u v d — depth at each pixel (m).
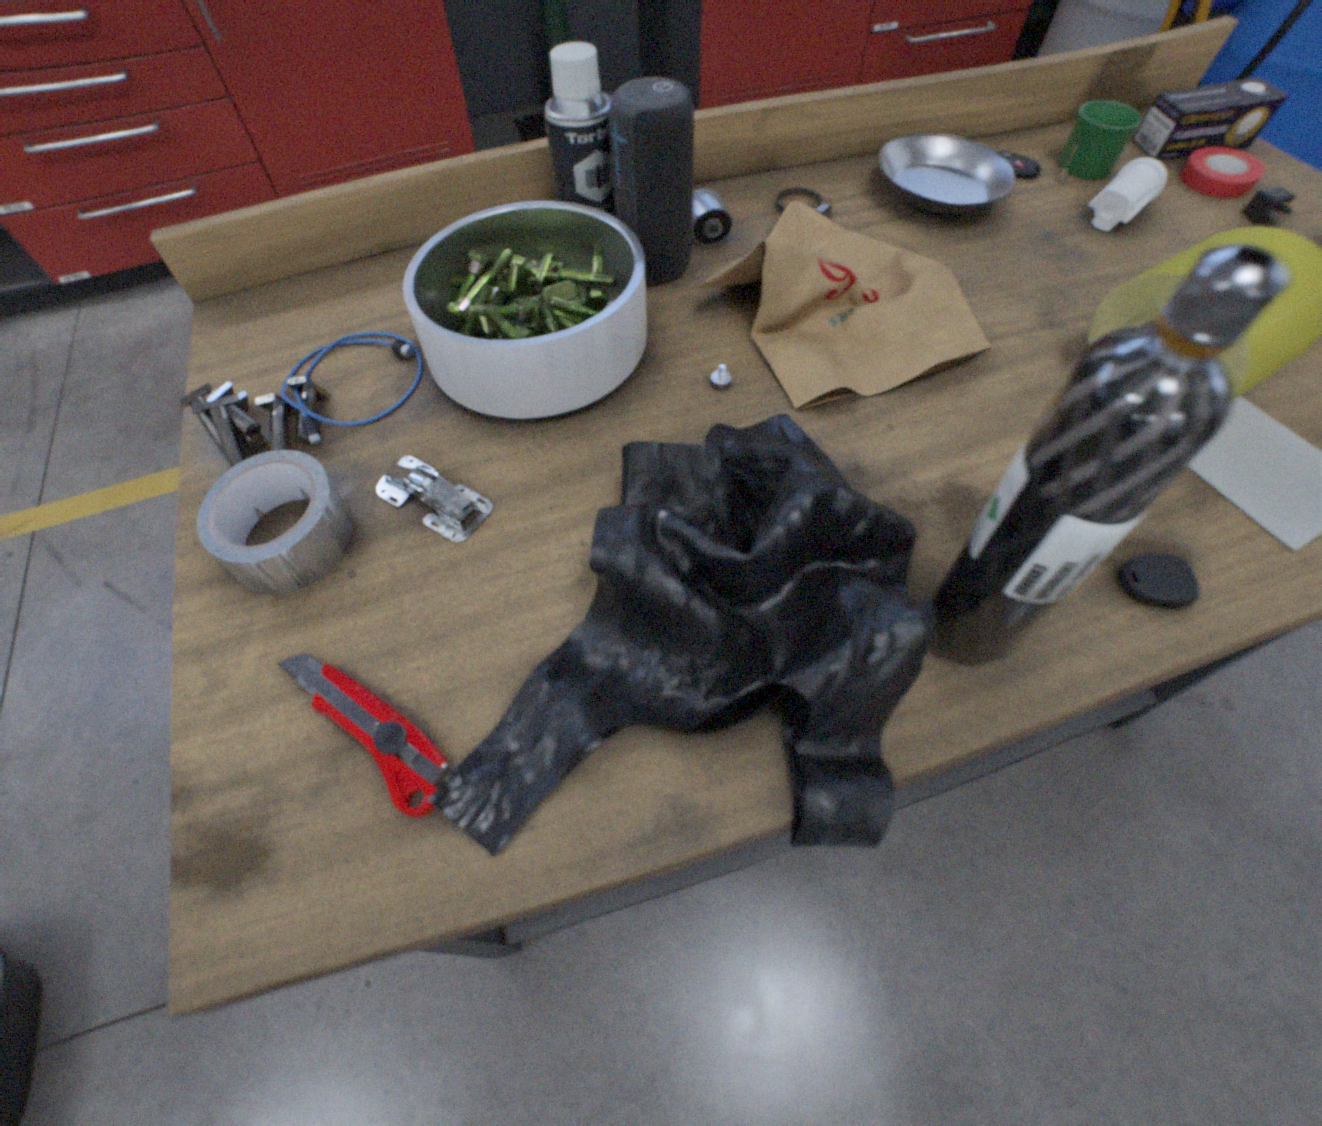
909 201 0.747
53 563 1.592
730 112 0.738
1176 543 0.525
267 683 0.490
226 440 0.577
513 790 0.443
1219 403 0.268
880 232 0.742
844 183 0.795
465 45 2.410
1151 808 1.221
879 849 1.212
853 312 0.643
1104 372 0.282
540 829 0.434
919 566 0.523
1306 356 0.629
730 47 2.076
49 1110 1.041
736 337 0.657
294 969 0.392
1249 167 0.767
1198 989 1.069
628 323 0.570
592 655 0.492
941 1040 1.050
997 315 0.668
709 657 0.463
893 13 2.124
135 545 1.611
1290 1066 1.019
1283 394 0.605
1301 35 1.323
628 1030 1.077
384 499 0.572
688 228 0.658
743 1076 1.037
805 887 1.185
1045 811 1.229
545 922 1.018
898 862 1.198
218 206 1.996
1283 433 0.579
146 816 1.274
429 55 1.852
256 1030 1.085
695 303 0.685
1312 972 1.079
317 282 0.730
